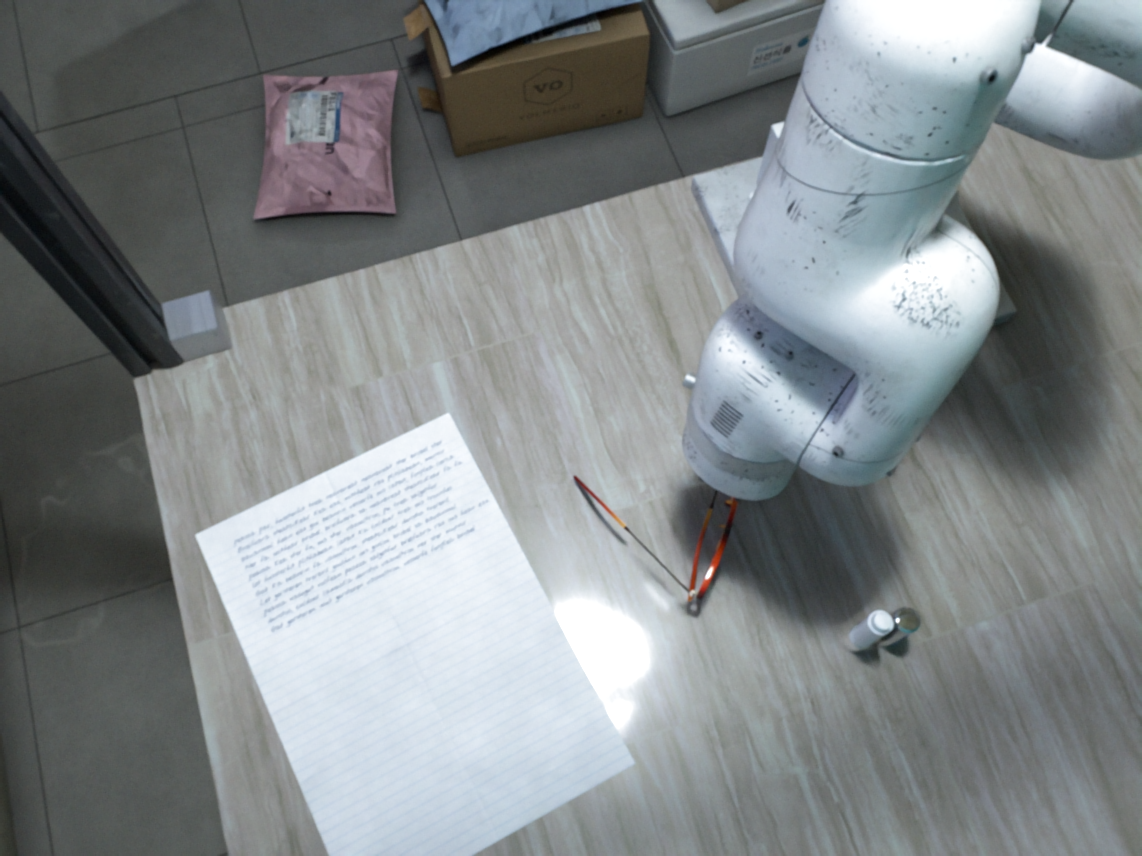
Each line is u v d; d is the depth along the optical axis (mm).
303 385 843
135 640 1556
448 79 1676
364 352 853
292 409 835
